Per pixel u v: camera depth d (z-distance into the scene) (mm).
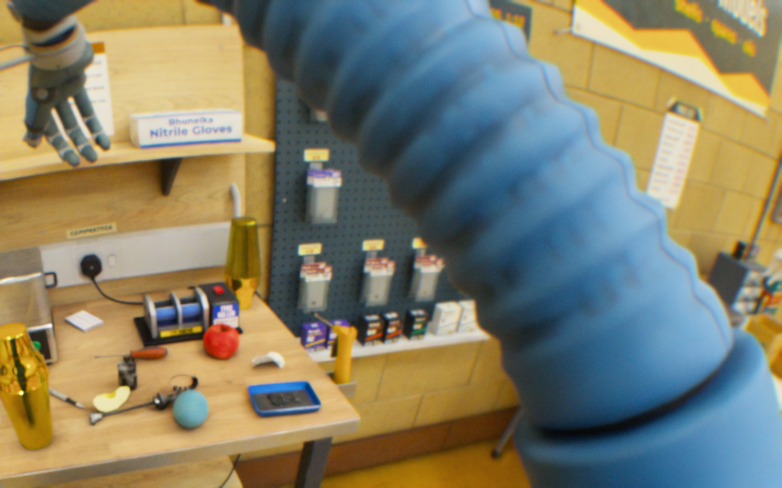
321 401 832
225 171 1064
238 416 829
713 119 863
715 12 598
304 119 983
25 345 710
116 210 1108
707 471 97
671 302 105
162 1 825
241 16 193
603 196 114
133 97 943
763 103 750
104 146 781
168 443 799
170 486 1544
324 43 165
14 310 928
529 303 145
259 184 1108
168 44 872
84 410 894
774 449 84
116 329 1114
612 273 117
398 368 1521
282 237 1176
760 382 85
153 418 853
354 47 155
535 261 139
